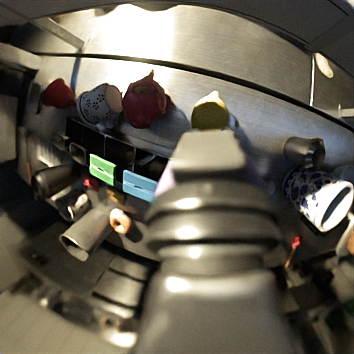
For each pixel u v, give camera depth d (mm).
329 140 299
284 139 290
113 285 435
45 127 252
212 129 211
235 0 95
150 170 209
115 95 232
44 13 88
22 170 240
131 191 165
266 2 86
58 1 75
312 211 160
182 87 277
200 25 276
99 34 261
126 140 225
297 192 220
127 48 268
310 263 877
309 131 294
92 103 184
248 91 284
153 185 166
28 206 468
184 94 278
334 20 67
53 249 415
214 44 279
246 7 101
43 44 241
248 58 283
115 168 168
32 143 246
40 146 250
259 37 284
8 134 194
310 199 177
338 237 322
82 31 255
